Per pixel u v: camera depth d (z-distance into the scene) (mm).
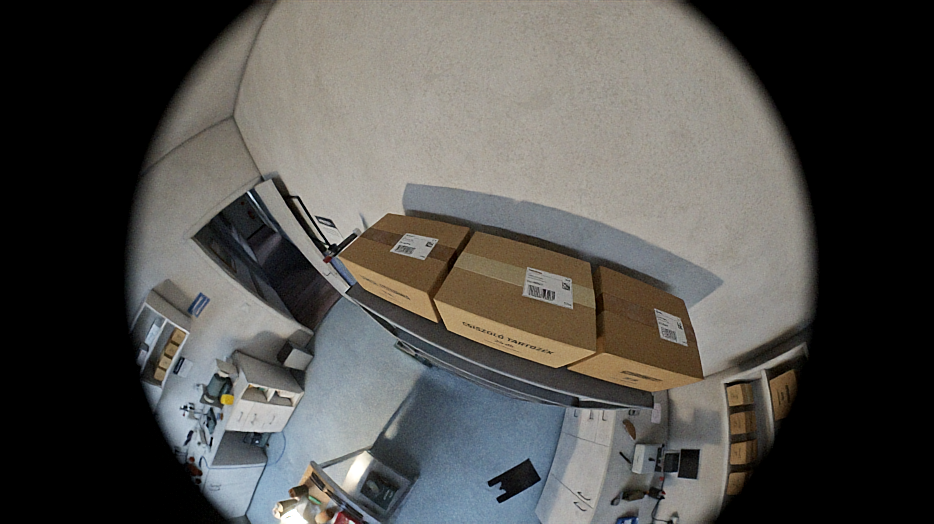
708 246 192
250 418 611
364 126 340
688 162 138
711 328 292
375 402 1479
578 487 578
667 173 176
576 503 477
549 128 232
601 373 276
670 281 307
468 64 185
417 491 892
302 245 1278
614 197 265
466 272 325
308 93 264
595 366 262
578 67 135
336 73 217
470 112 258
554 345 245
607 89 141
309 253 1361
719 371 370
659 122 130
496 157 314
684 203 186
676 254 257
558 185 305
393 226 438
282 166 625
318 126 365
